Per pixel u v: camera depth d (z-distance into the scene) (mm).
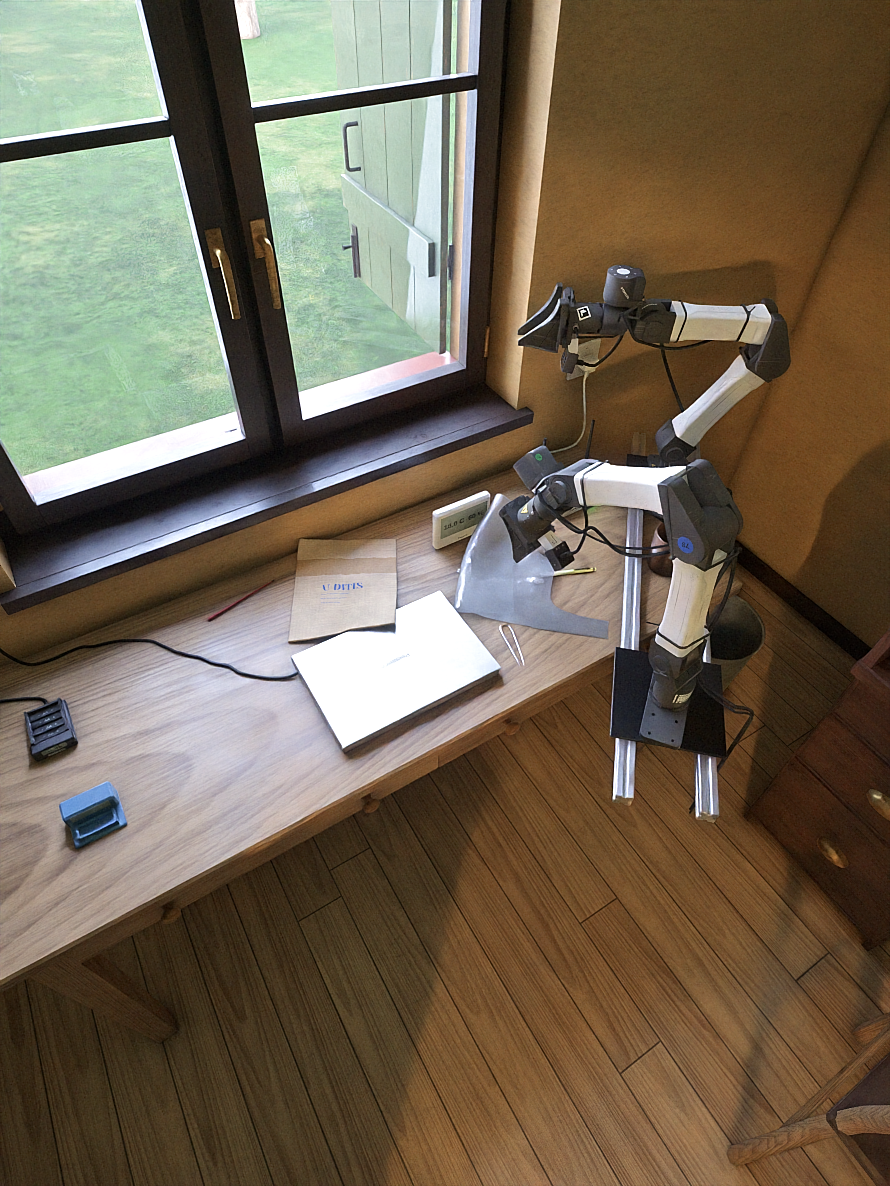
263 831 1121
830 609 2300
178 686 1302
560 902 1761
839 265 1849
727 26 1259
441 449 1544
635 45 1190
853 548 2139
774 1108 1487
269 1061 1533
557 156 1251
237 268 1214
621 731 1208
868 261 1782
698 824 1900
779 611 2408
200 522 1367
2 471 1195
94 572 1279
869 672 1320
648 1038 1569
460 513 1501
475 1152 1433
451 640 1348
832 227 1807
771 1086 1513
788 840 1760
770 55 1350
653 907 1756
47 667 1327
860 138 1640
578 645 1376
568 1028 1580
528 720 2110
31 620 1311
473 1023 1585
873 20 1427
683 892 1781
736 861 1835
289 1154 1428
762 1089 1509
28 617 1303
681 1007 1610
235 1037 1562
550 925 1725
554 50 1124
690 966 1668
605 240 1437
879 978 1655
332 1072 1521
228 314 1222
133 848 1101
